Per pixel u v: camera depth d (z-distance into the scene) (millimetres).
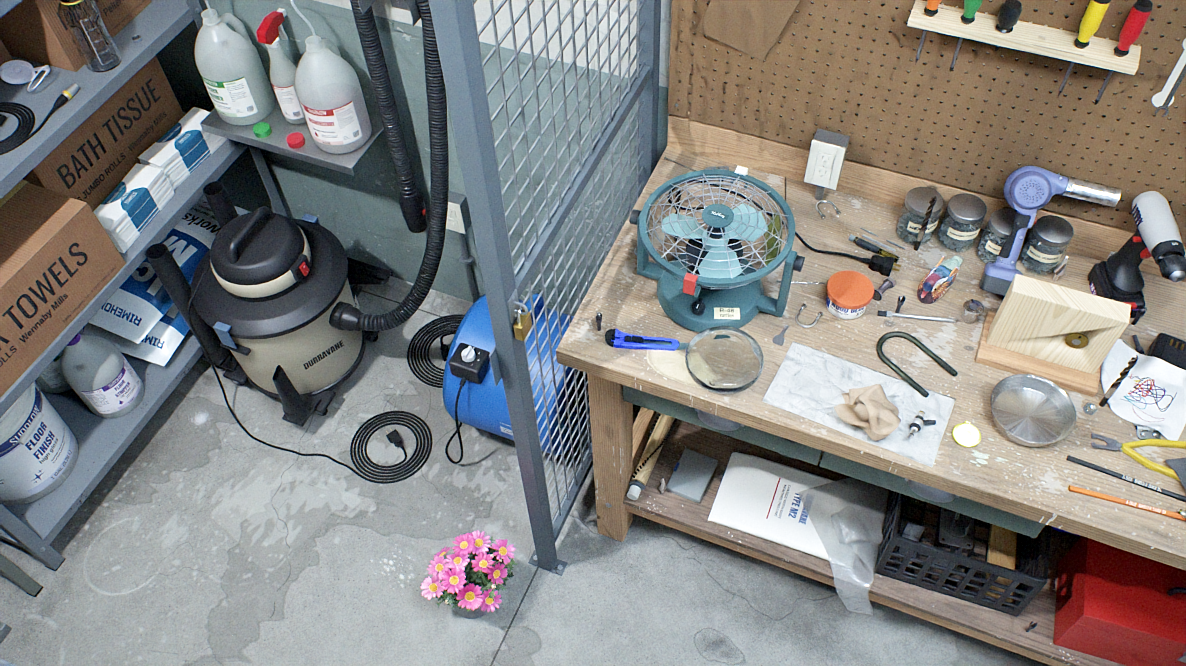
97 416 2765
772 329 1920
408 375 2971
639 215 1872
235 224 2577
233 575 2598
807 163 2031
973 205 1964
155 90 2675
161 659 2468
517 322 1695
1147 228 1759
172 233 2901
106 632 2513
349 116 2429
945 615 2236
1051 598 2254
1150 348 1850
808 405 1809
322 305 2591
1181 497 1675
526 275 1722
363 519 2687
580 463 2651
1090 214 1926
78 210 2333
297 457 2809
